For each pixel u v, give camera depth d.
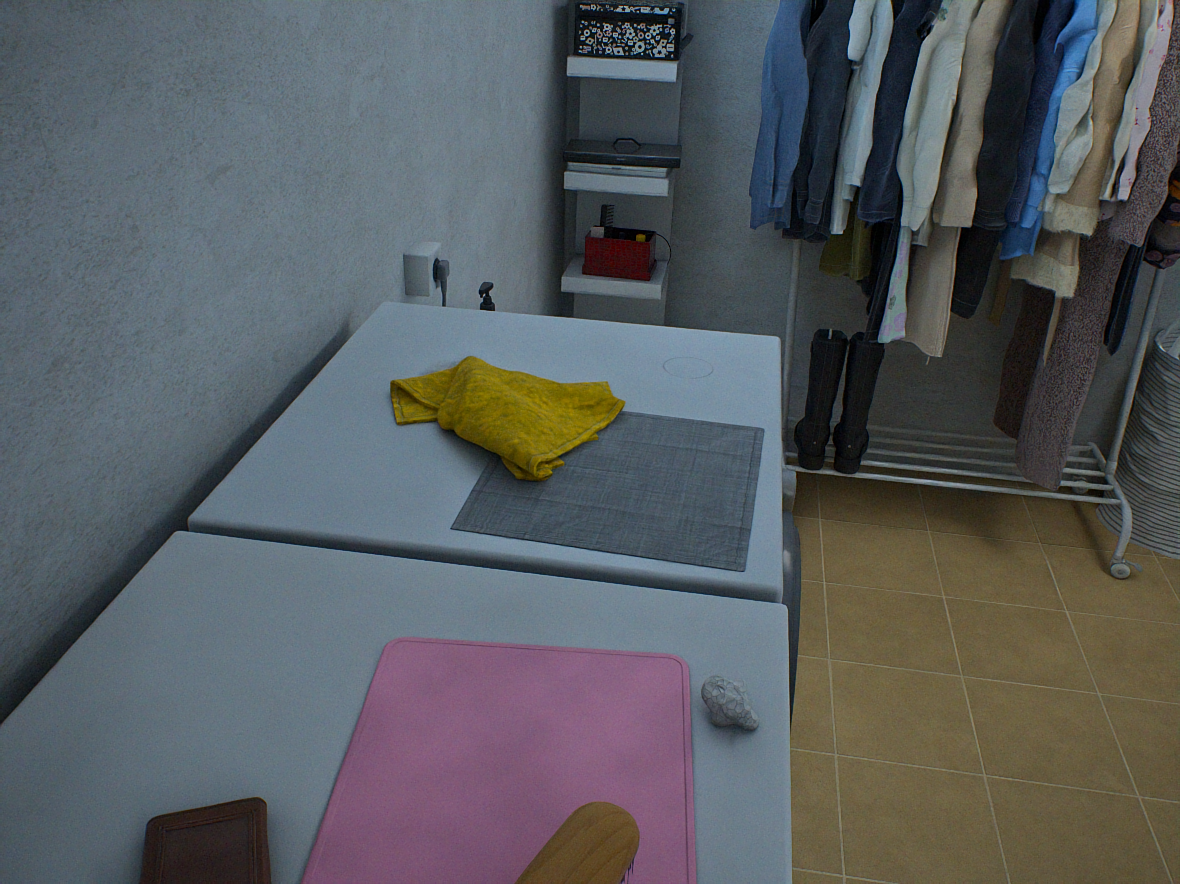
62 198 0.859
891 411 3.474
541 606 0.919
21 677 0.871
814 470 3.116
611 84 3.053
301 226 1.335
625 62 2.785
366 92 1.511
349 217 1.496
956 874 2.119
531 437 1.123
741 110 3.086
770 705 0.819
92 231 0.904
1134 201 2.453
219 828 0.680
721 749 0.777
